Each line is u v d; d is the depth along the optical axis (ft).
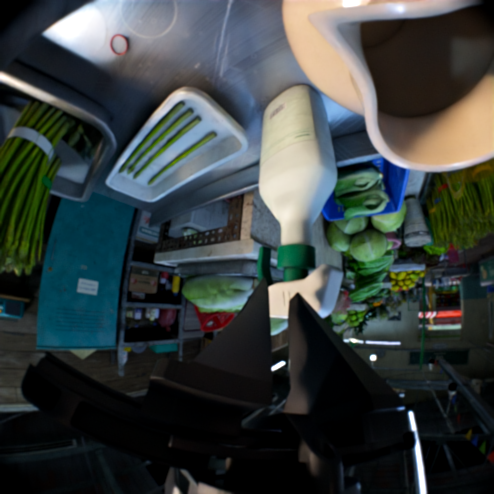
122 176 1.175
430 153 0.241
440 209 2.363
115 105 0.611
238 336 0.177
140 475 6.361
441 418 9.909
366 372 0.206
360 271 3.998
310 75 0.299
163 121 0.715
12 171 0.387
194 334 7.261
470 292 13.944
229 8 0.302
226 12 0.314
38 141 0.465
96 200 3.828
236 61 0.487
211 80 0.563
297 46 0.243
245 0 0.279
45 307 2.680
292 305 0.385
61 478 3.420
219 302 1.621
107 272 4.019
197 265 1.766
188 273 1.689
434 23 0.174
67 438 5.976
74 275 3.327
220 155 0.909
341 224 2.323
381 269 3.877
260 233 1.368
